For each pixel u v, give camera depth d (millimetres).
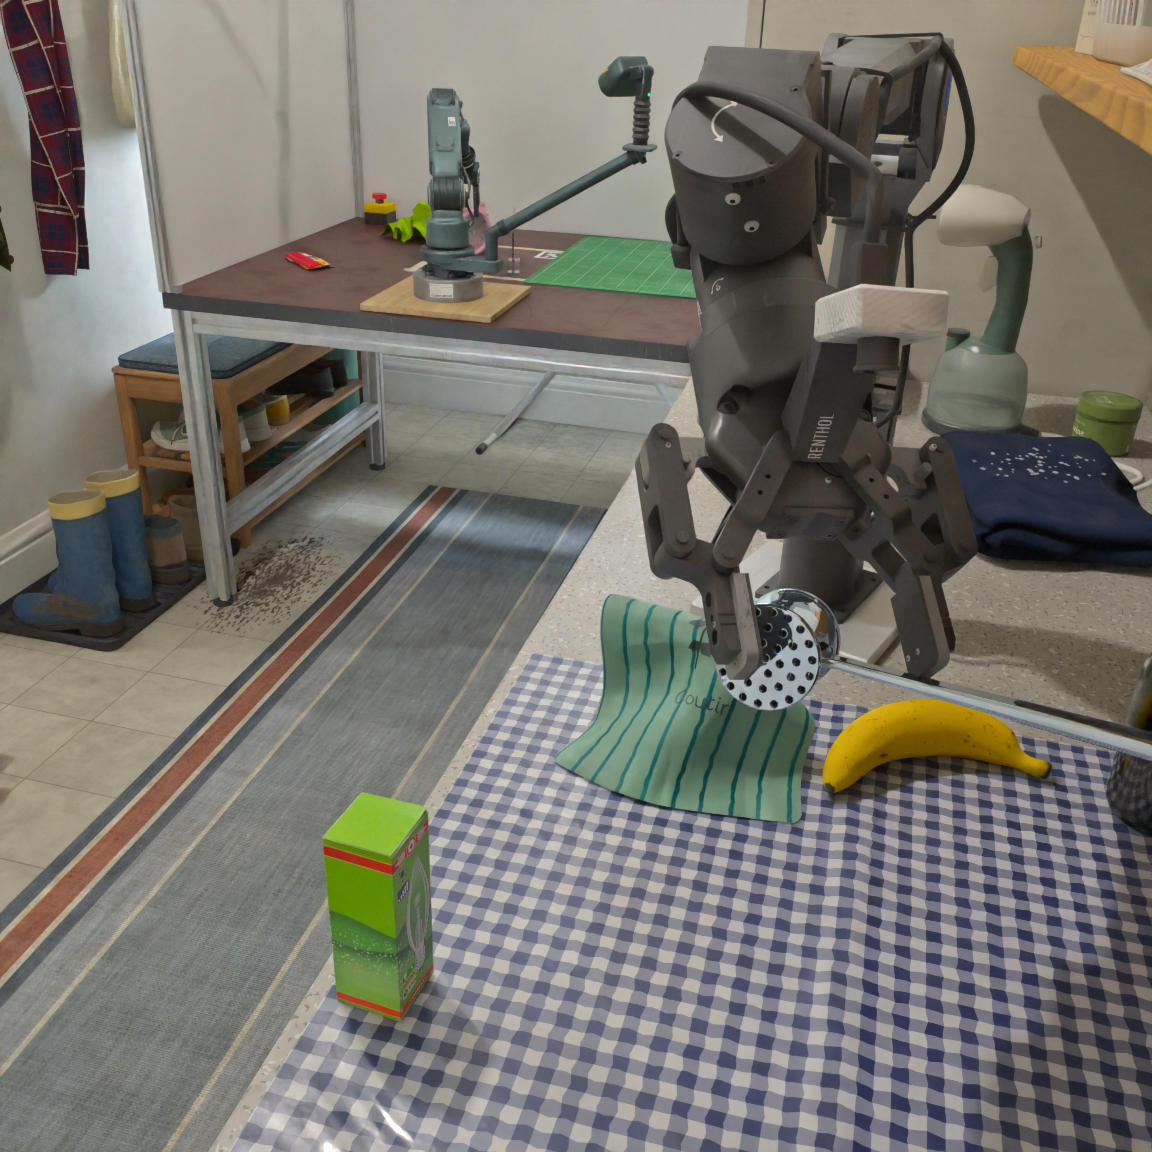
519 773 760
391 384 4144
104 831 2026
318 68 2941
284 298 2408
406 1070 549
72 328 2833
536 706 832
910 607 459
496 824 713
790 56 461
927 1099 544
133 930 1819
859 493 466
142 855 1975
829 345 431
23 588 2769
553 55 2965
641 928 638
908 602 461
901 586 470
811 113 447
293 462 3058
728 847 700
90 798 2113
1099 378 1524
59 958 1762
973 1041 575
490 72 3023
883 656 913
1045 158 1428
